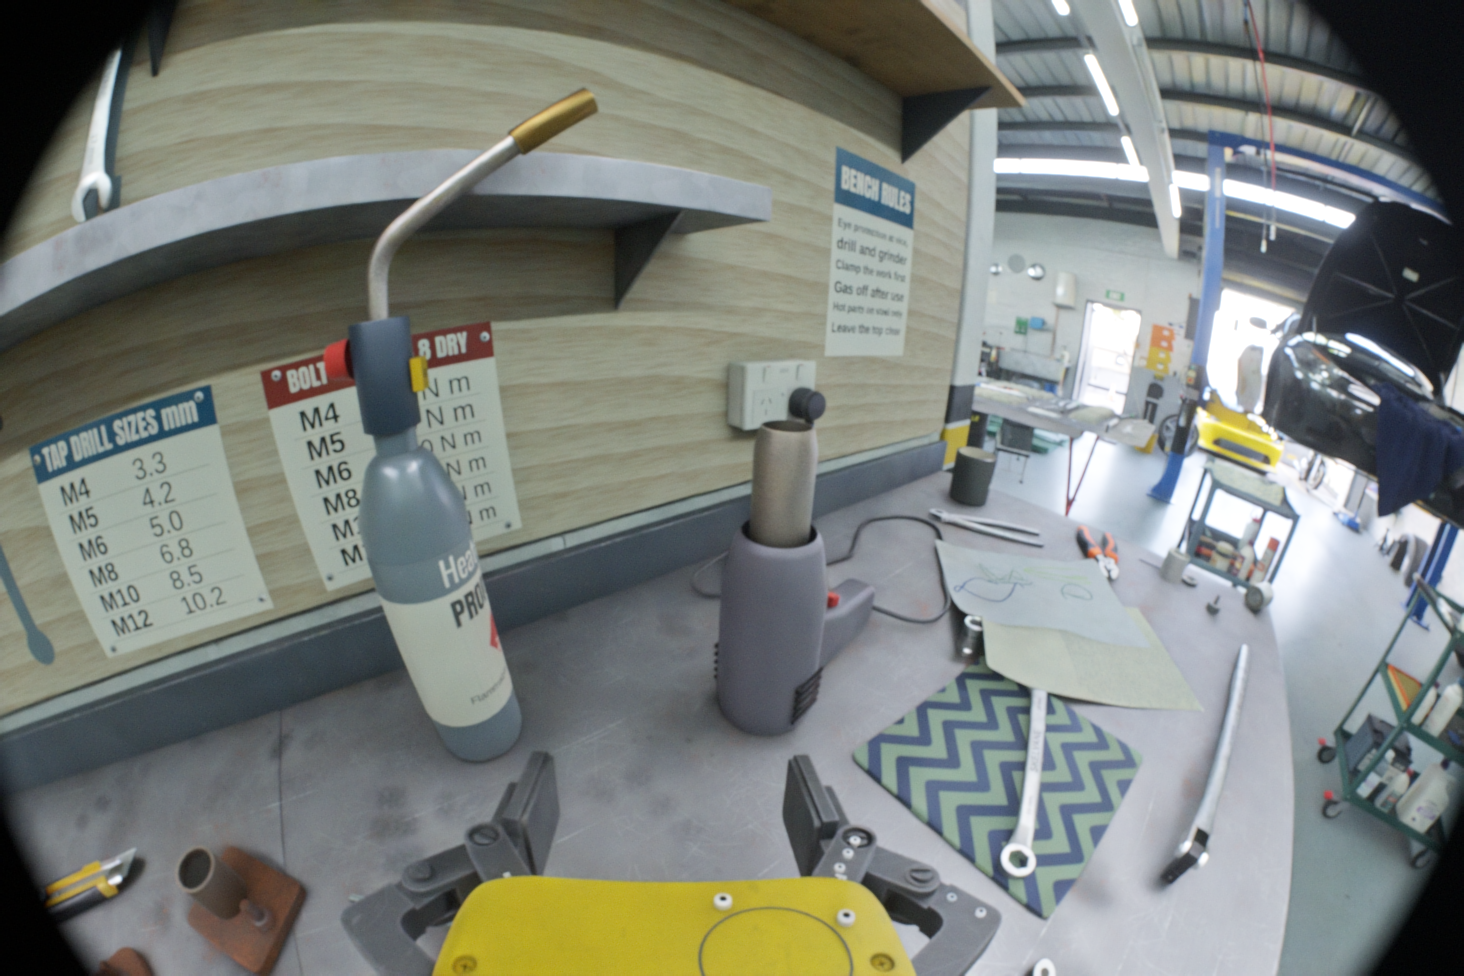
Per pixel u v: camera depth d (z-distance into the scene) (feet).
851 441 2.478
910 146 1.887
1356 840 1.741
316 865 0.709
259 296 0.758
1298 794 2.730
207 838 0.631
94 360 0.470
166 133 0.379
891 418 2.655
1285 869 0.546
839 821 0.440
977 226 2.689
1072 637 1.548
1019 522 2.592
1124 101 5.967
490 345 1.224
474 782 1.036
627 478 1.698
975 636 1.503
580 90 0.639
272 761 0.923
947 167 2.209
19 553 0.360
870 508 2.692
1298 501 13.527
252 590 0.959
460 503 0.911
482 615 1.001
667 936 0.250
